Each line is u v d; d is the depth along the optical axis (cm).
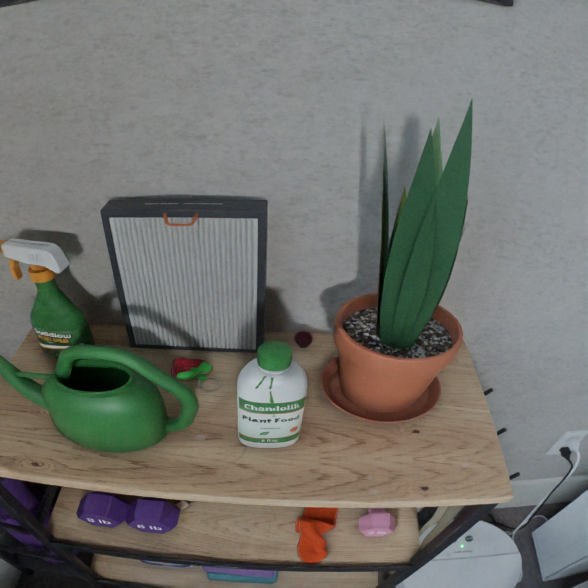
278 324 78.0
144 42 47.5
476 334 75.1
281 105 52.4
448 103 48.9
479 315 72.1
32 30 46.3
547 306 69.0
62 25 45.9
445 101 48.8
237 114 53.8
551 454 99.7
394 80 48.0
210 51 48.0
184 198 63.3
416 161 55.4
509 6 37.4
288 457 56.3
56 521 83.1
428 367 51.6
